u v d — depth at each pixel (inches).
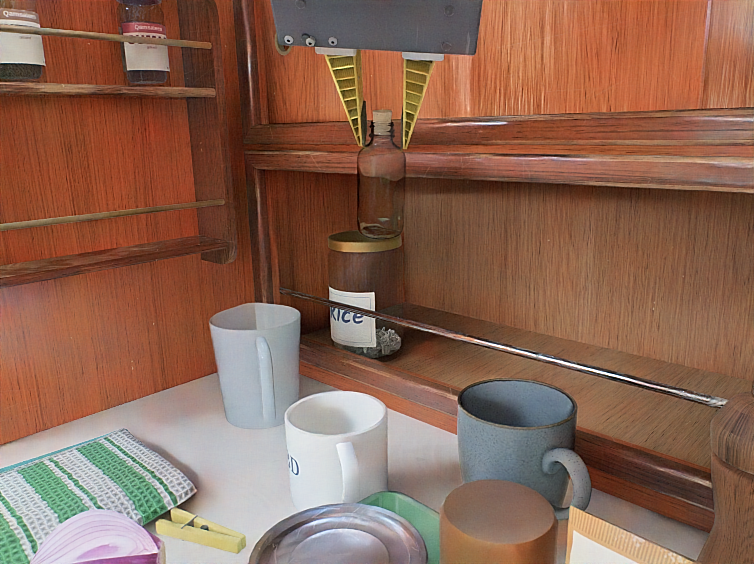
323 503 17.78
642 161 16.56
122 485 19.22
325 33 15.37
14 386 23.90
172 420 25.62
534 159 18.72
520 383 18.58
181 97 25.13
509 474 16.00
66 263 22.96
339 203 34.75
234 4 27.18
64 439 24.24
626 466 18.57
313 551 10.90
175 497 19.05
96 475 19.84
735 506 14.00
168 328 28.26
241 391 28.30
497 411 18.74
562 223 31.55
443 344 32.26
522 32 19.47
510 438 15.73
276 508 19.51
